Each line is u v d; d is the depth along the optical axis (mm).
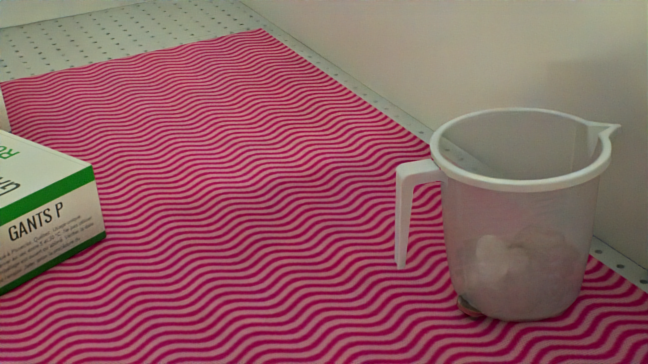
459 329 718
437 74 986
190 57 1271
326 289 775
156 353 718
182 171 979
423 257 807
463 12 913
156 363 707
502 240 672
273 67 1220
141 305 774
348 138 1021
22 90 1203
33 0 1431
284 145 1017
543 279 687
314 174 953
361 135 1025
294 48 1279
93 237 859
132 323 753
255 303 765
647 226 758
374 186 923
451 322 726
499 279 691
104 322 757
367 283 779
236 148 1018
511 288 692
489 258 684
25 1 1426
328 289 775
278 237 851
